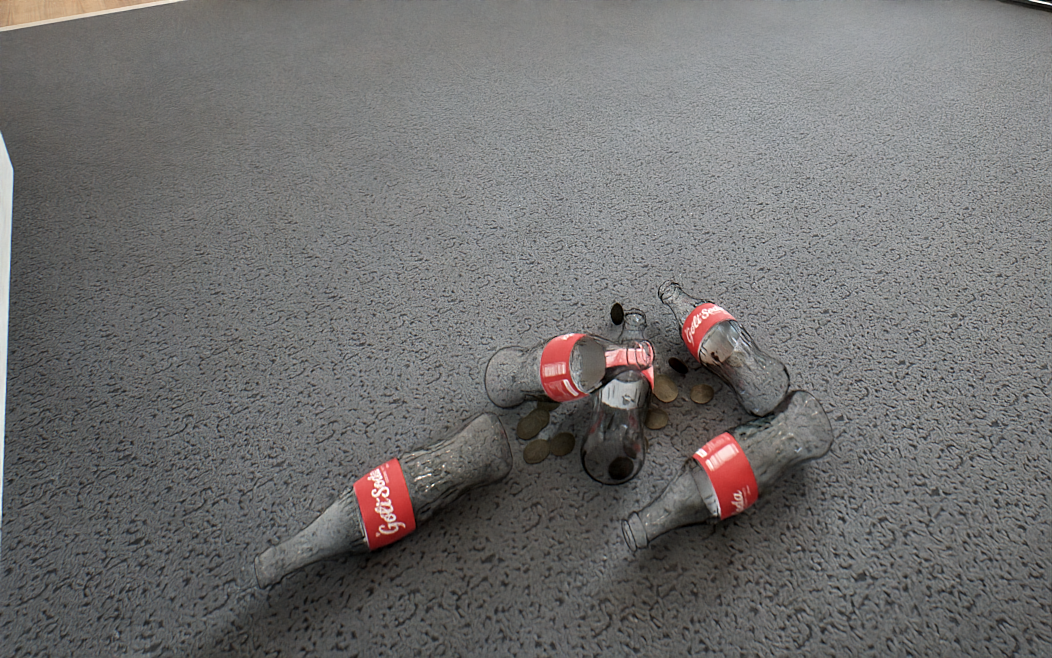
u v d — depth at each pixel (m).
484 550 0.541
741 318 0.770
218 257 0.874
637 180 1.033
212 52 1.528
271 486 0.591
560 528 0.556
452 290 0.815
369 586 0.517
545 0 1.864
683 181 1.030
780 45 1.543
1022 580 0.518
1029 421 0.645
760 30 1.634
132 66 1.456
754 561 0.532
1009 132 1.163
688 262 0.859
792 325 0.759
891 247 0.883
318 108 1.265
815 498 0.578
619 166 1.071
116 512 0.570
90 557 0.537
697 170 1.058
